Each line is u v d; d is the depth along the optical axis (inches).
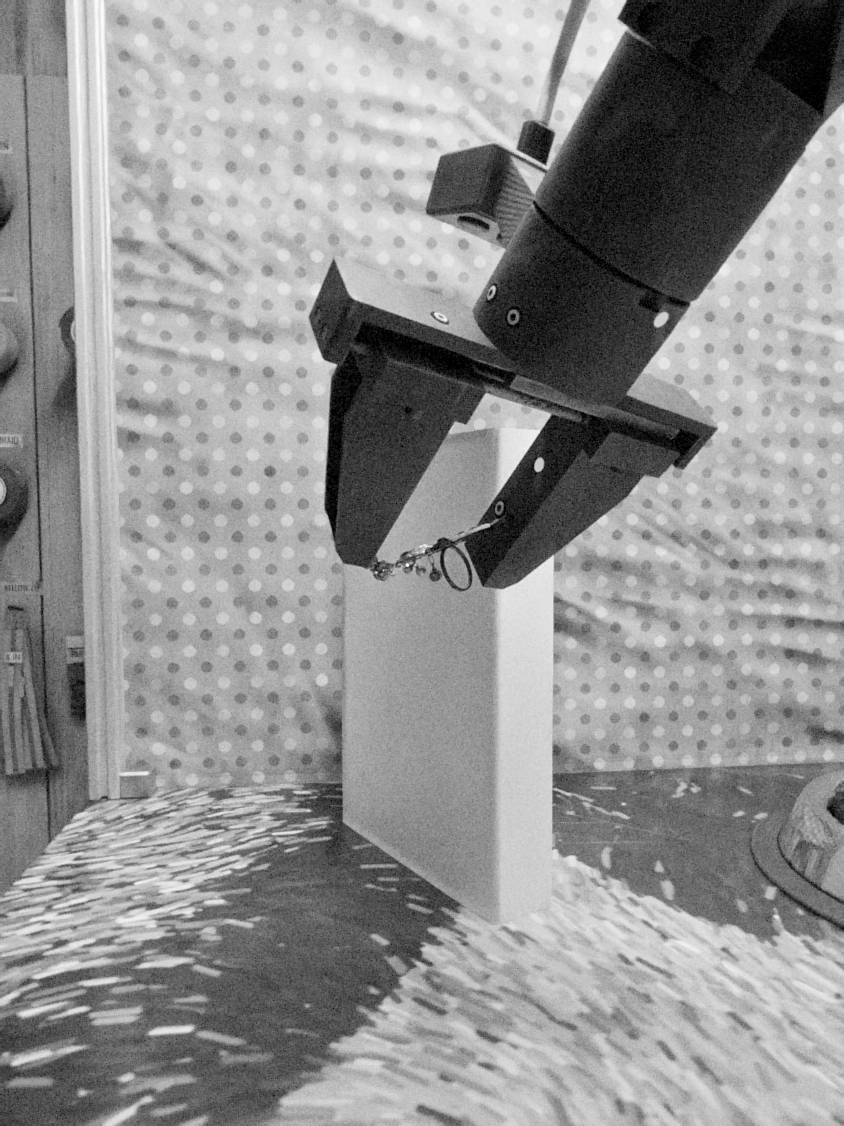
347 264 8.99
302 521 21.76
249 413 21.43
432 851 15.98
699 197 7.93
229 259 21.13
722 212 8.09
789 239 22.83
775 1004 12.06
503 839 14.38
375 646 17.66
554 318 8.85
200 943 13.84
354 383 10.14
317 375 21.57
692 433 11.47
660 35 7.21
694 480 22.95
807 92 8.59
